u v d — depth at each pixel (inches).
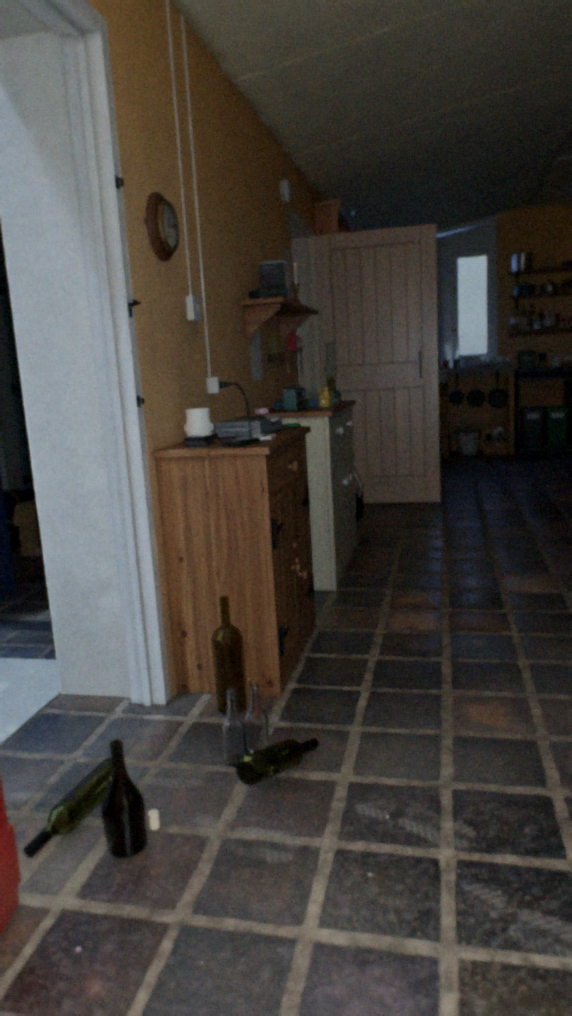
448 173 216.07
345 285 200.77
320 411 125.09
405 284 197.26
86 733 84.05
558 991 46.39
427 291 195.97
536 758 73.31
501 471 257.23
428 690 90.05
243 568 88.03
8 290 242.78
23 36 78.89
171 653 92.11
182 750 78.98
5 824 54.42
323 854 60.92
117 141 78.97
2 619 126.61
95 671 93.30
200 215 105.86
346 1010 45.93
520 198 277.25
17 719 88.22
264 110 138.53
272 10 103.20
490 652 100.28
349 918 53.57
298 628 101.71
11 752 80.88
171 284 94.07
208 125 110.17
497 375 291.62
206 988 48.20
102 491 87.90
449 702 86.58
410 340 199.94
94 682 93.67
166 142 93.08
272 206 151.43
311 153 170.05
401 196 232.12
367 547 161.93
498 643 103.25
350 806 67.18
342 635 109.85
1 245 240.99
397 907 54.38
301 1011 46.04
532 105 170.16
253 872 59.11
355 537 160.99
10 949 52.51
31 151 81.29
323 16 108.00
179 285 96.93
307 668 98.56
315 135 158.46
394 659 99.85
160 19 91.68
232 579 88.64
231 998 47.31
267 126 147.05
